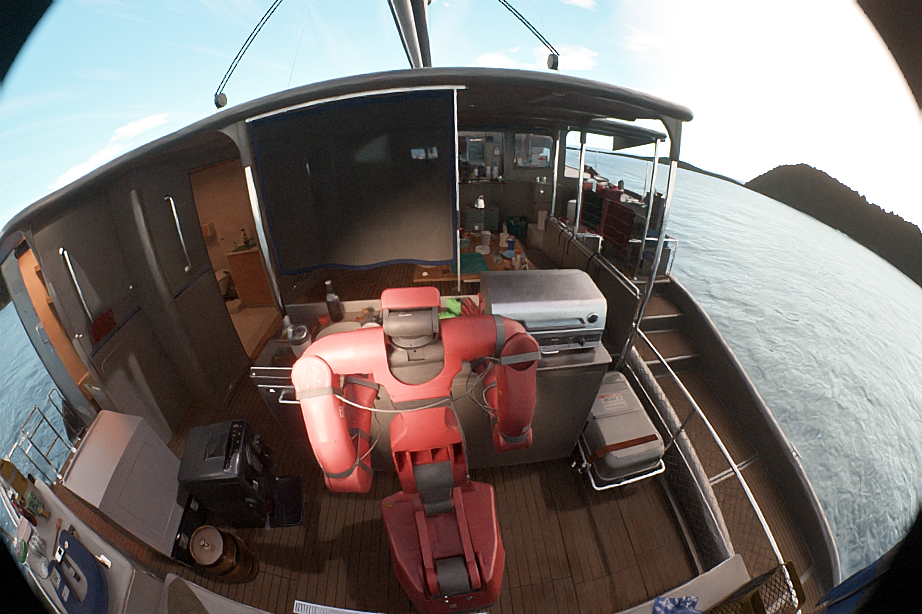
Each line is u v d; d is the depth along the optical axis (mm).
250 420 2032
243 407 2139
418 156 1307
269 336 3010
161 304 1603
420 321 642
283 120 1147
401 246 1580
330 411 600
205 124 1018
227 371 2302
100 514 563
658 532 1230
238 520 1218
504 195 5662
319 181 1363
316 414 587
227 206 3212
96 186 944
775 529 1264
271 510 1324
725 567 635
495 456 1642
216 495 1065
